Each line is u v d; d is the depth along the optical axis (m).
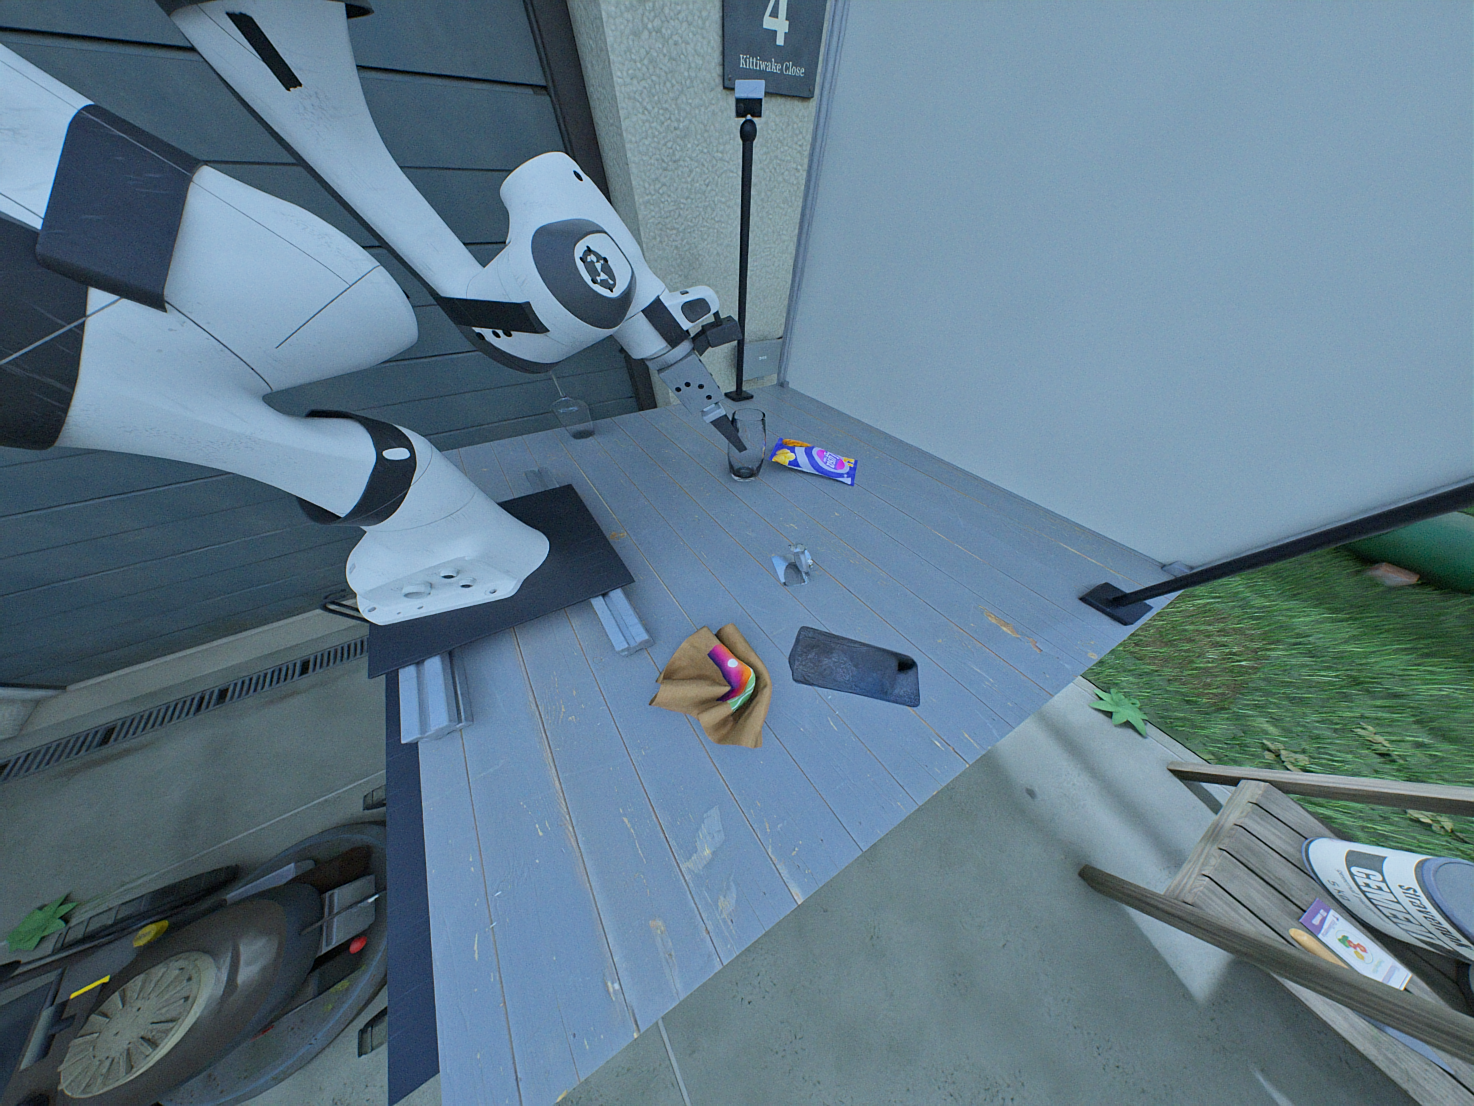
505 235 0.756
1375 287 0.293
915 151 0.487
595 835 0.288
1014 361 0.523
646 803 0.303
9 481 0.714
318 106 0.211
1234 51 0.289
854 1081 0.637
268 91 0.198
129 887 0.810
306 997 0.578
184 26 0.179
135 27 0.449
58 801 0.922
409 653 0.358
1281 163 0.297
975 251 0.492
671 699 0.317
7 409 0.147
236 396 0.195
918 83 0.449
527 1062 0.212
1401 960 0.615
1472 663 1.219
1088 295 0.427
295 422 0.224
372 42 0.525
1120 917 0.784
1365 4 0.247
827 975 0.723
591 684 0.377
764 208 0.818
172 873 0.826
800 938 0.759
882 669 0.390
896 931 0.767
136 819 0.897
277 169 0.573
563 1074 0.210
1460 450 0.300
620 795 0.307
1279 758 0.983
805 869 0.274
